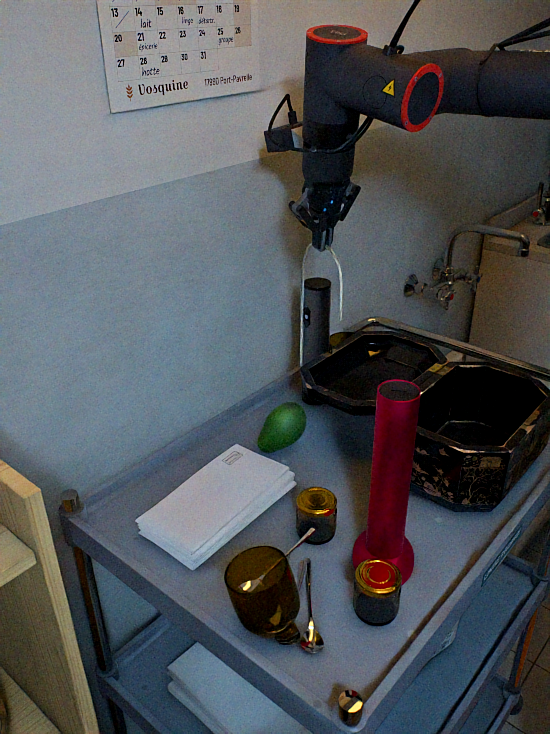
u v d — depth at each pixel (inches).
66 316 37.15
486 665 44.58
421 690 43.98
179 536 34.97
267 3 41.11
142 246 39.70
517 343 80.11
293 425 42.11
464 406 45.32
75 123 33.82
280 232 49.27
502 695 58.88
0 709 28.06
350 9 47.26
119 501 39.47
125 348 41.26
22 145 32.06
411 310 70.21
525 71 30.23
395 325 54.65
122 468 44.46
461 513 38.23
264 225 47.62
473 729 56.20
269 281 50.14
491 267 78.50
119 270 38.96
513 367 48.89
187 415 47.83
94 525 37.71
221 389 49.87
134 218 38.58
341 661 29.86
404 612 32.18
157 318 42.52
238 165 43.69
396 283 65.72
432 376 42.54
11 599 26.44
